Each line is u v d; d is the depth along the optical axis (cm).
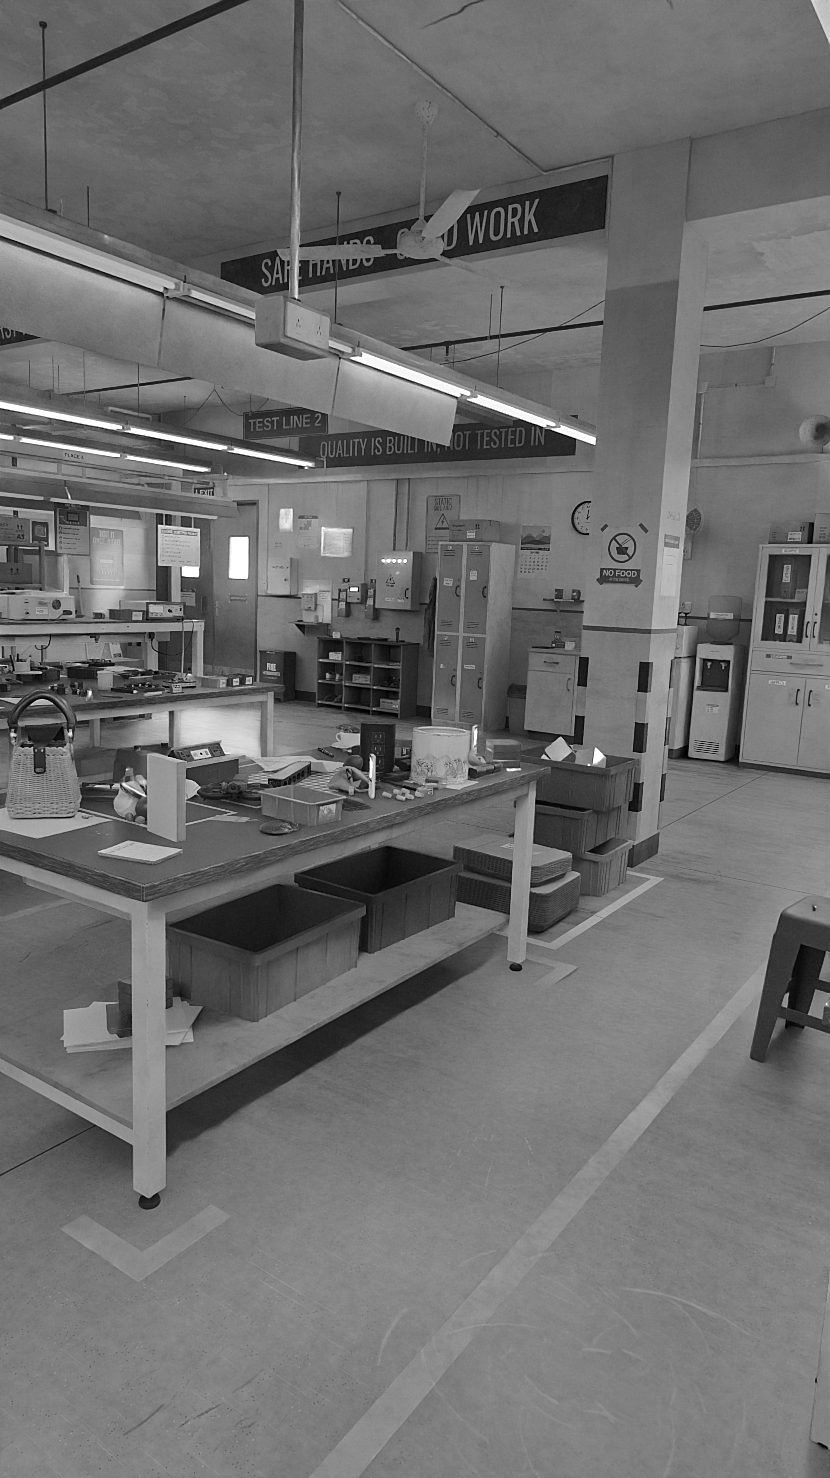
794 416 764.1
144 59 378.2
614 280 450.3
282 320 248.2
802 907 281.7
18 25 358.0
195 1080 222.8
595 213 454.7
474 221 491.8
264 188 497.8
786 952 274.8
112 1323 173.5
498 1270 190.8
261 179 486.8
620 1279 189.7
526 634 923.7
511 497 917.3
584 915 403.6
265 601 1116.5
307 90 397.1
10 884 414.8
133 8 344.5
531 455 899.9
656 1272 192.0
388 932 309.0
